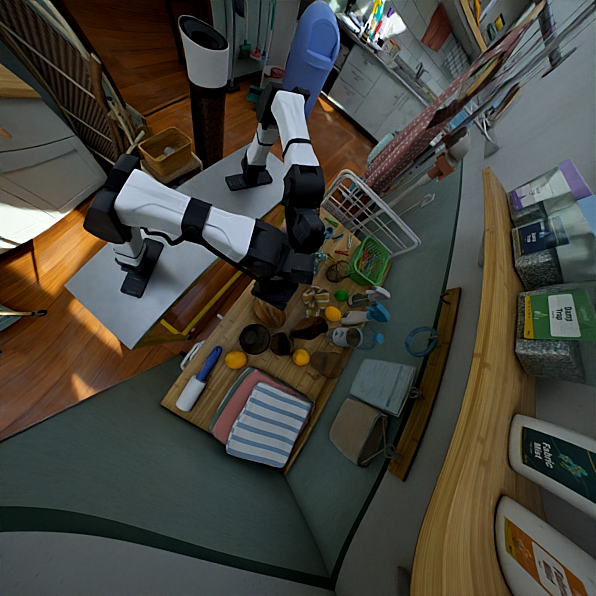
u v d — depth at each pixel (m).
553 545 0.116
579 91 0.508
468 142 0.421
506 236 0.280
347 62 1.824
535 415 0.212
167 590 0.170
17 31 0.710
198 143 1.230
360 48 1.653
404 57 1.812
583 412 0.186
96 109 0.825
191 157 1.194
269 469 0.552
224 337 0.621
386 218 1.484
